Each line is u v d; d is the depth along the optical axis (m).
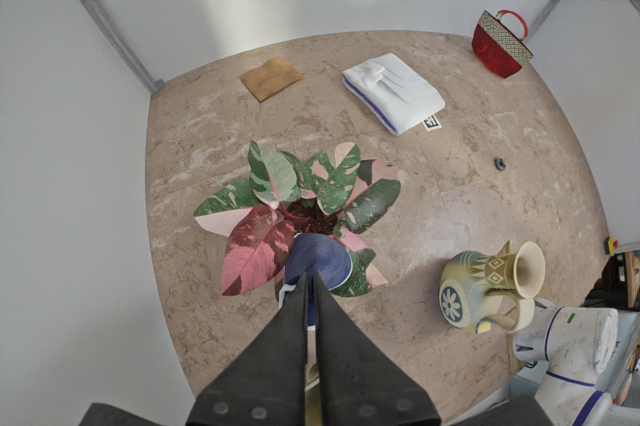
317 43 0.639
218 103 0.573
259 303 0.461
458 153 0.557
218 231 0.329
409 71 0.544
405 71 0.540
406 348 0.444
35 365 0.080
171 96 0.583
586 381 0.157
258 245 0.272
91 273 0.261
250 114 0.564
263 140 0.546
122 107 0.424
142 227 0.465
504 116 0.606
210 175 0.523
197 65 0.602
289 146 0.543
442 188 0.531
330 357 0.071
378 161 0.426
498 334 0.447
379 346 0.446
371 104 0.560
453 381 0.421
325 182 0.364
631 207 0.363
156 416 0.251
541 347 0.334
